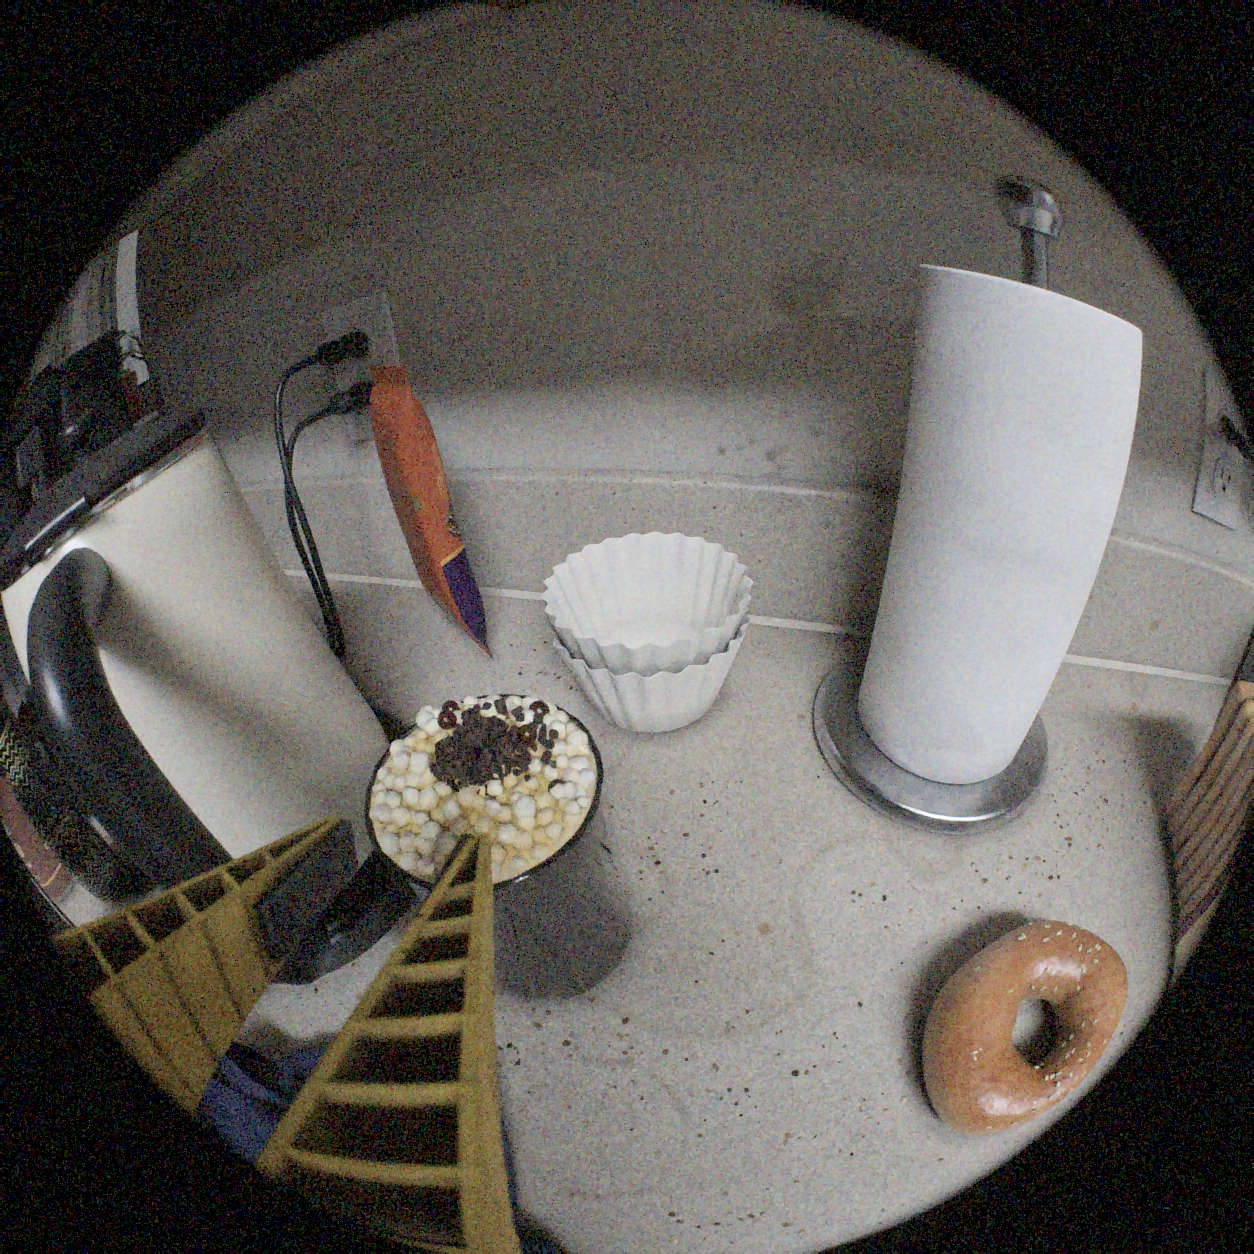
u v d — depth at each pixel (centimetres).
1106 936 16.1
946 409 16.6
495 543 41.0
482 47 18.9
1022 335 12.7
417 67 20.1
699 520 34.9
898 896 21.2
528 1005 19.2
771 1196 11.4
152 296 36.2
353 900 21.0
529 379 34.3
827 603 35.6
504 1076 16.6
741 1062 16.5
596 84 20.6
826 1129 13.5
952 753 23.0
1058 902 18.7
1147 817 20.2
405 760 15.7
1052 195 10.3
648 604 35.1
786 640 36.2
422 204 27.8
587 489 35.9
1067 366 12.2
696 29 16.3
